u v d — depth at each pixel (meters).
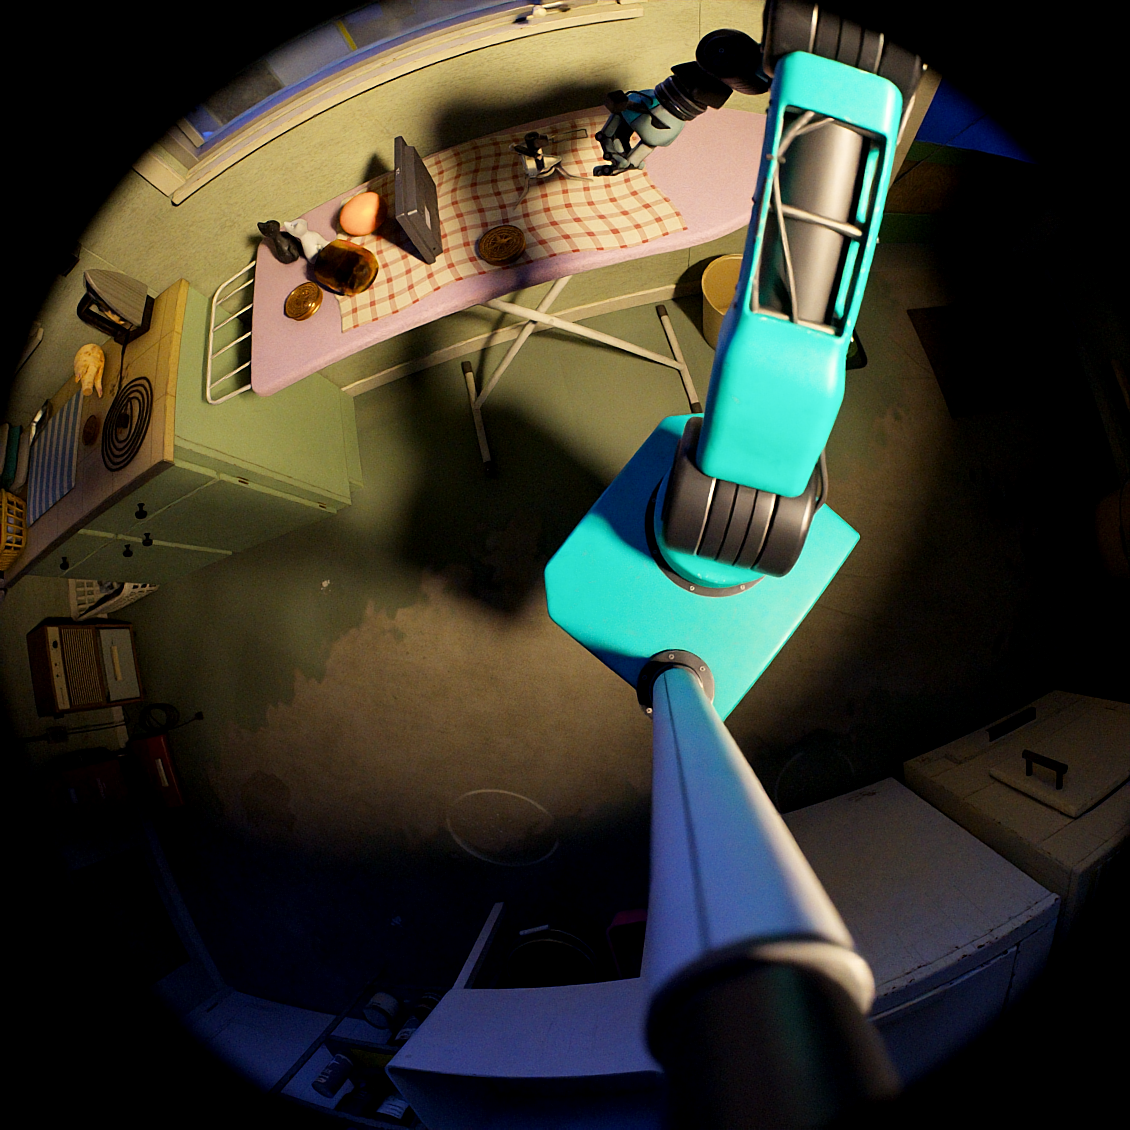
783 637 0.611
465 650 1.583
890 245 1.489
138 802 1.546
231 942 1.649
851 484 1.480
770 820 0.165
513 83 0.654
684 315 1.563
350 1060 1.032
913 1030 0.525
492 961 1.520
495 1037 0.791
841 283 0.318
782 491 0.389
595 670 1.537
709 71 0.361
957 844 0.874
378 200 0.679
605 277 1.402
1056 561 1.370
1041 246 1.225
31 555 0.829
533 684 1.555
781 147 0.228
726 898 0.112
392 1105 0.936
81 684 1.349
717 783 0.199
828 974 0.080
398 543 1.625
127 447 0.779
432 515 1.617
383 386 1.664
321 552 1.657
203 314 0.896
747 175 0.673
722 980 0.085
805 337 0.303
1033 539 1.388
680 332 1.562
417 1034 0.803
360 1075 1.057
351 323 0.729
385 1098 0.968
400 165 0.595
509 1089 0.949
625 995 0.900
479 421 1.592
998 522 1.410
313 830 1.616
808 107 0.201
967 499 1.429
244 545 1.517
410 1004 1.413
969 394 1.434
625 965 1.438
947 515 1.437
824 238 0.264
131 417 0.775
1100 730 0.857
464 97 0.662
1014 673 1.375
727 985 0.082
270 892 1.630
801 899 0.107
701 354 1.551
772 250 0.289
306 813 1.622
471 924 1.535
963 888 0.717
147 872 1.552
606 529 0.641
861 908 0.819
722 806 0.173
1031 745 1.065
